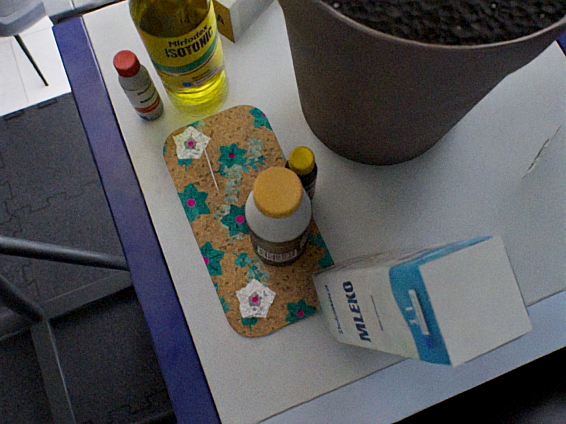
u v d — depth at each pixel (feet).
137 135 1.998
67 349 7.511
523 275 1.843
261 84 2.056
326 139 1.895
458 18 1.161
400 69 1.150
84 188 8.185
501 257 1.181
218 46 1.717
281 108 2.027
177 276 1.848
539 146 1.978
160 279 1.845
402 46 1.058
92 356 7.483
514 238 1.880
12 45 8.901
